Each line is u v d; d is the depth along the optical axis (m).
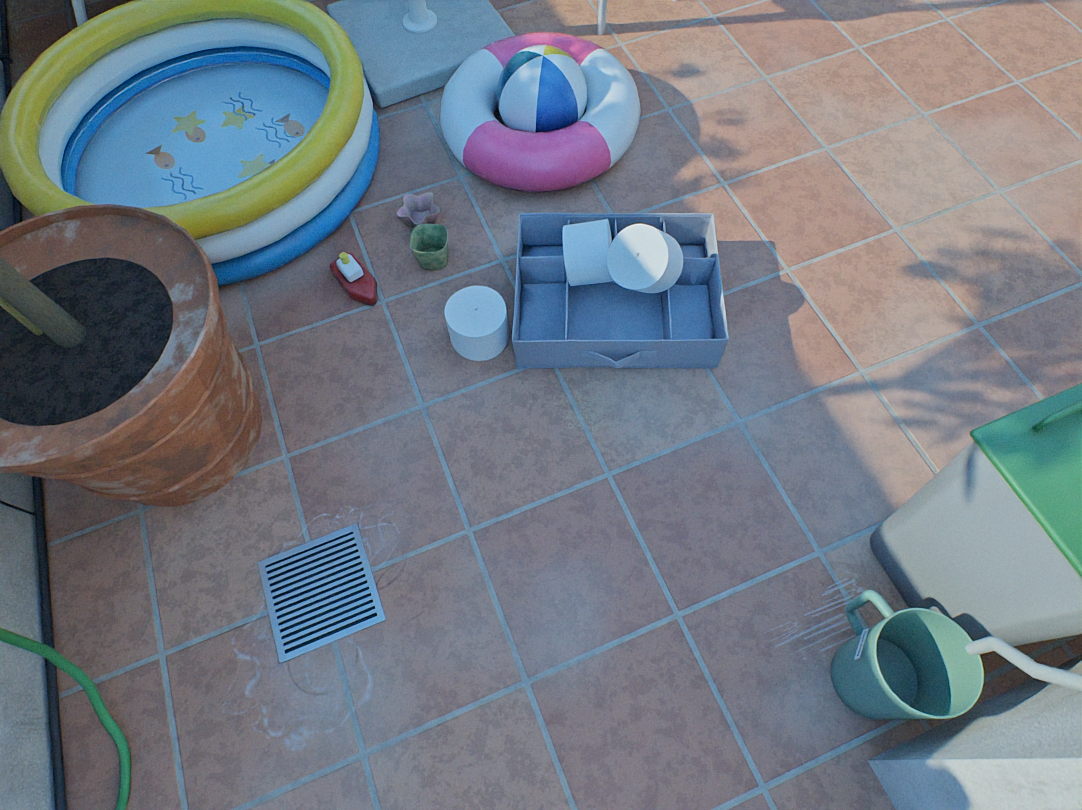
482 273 1.644
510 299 1.606
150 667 1.258
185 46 1.890
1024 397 1.443
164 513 1.394
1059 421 0.924
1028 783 0.766
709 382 1.486
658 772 1.152
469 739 1.185
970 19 2.003
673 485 1.382
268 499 1.400
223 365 1.219
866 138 1.800
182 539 1.368
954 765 0.898
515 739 1.182
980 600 1.047
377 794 1.152
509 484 1.396
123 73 1.851
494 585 1.304
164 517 1.390
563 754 1.169
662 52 1.985
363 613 1.287
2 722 1.111
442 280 1.638
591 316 1.571
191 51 1.915
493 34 1.956
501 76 1.702
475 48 1.931
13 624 1.219
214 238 1.520
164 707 1.226
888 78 1.901
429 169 1.806
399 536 1.354
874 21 2.014
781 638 1.242
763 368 1.497
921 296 1.568
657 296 1.590
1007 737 0.879
